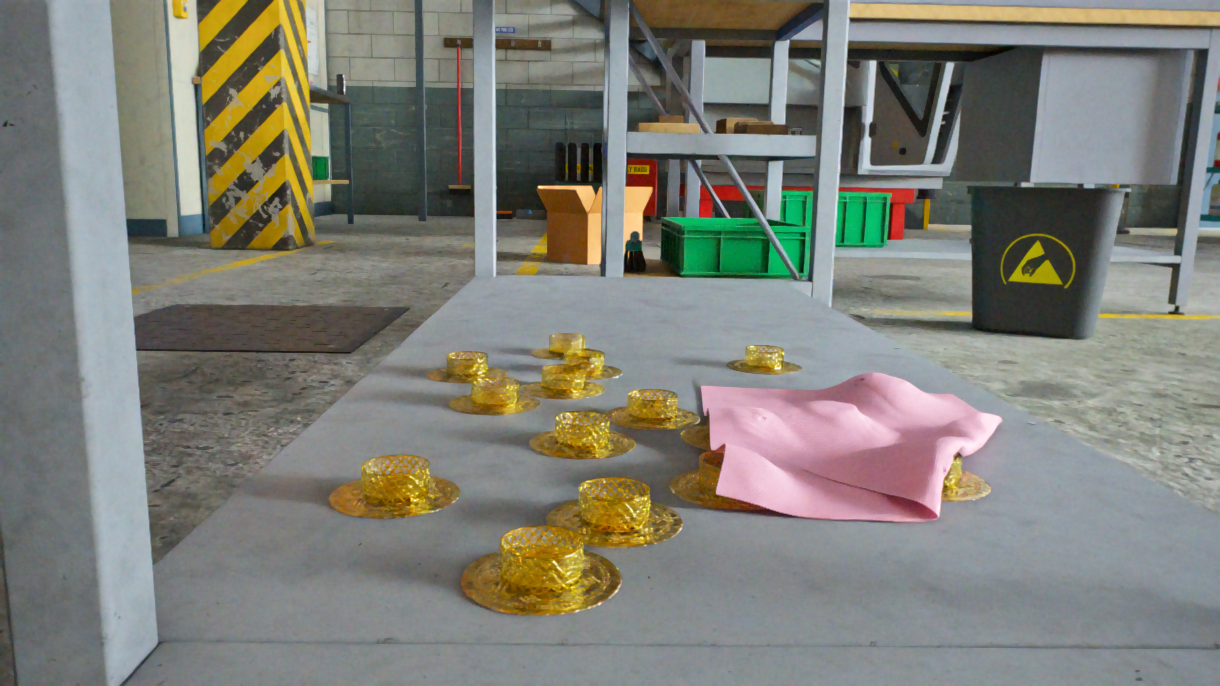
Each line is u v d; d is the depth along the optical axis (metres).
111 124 0.351
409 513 0.549
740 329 1.248
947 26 2.584
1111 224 2.198
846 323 1.318
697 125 1.973
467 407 0.802
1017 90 2.819
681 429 0.746
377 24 8.043
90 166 0.337
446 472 0.628
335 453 0.666
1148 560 0.502
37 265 0.329
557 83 8.163
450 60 8.110
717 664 0.386
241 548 0.496
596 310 1.401
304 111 4.585
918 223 7.449
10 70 0.316
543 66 8.134
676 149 1.931
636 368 0.981
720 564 0.487
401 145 8.235
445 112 8.190
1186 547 0.521
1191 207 2.690
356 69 8.108
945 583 0.468
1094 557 0.504
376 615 0.424
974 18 2.553
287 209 4.382
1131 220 8.481
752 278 2.078
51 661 0.356
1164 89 2.690
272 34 4.236
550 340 1.043
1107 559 0.502
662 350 1.086
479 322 1.268
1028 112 2.746
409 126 8.206
